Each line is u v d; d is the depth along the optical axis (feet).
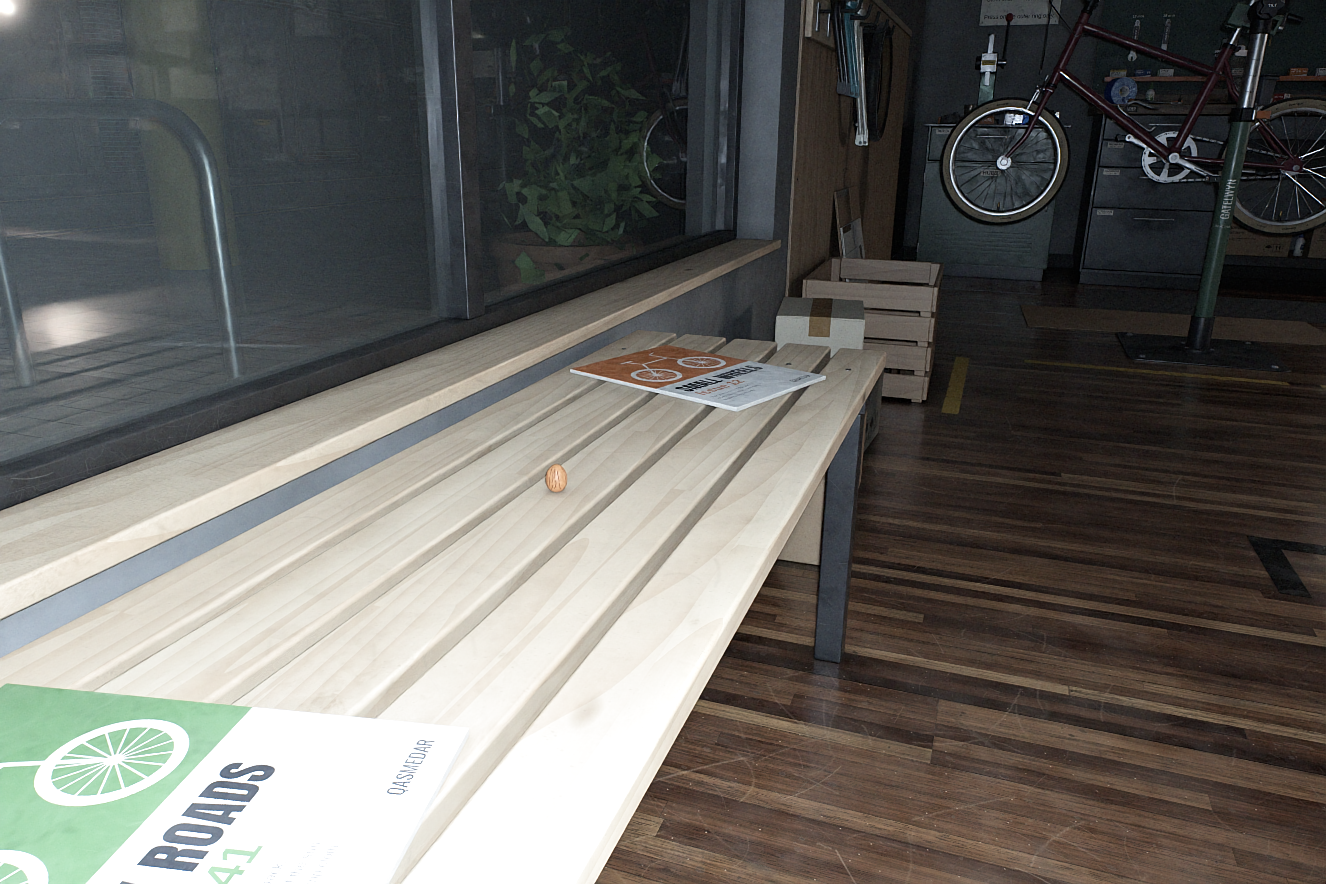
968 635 4.789
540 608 2.046
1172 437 7.999
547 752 1.573
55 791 1.442
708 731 3.994
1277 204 16.729
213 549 2.309
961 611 5.029
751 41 7.742
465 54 3.916
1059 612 5.033
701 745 3.903
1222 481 6.988
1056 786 3.685
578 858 1.346
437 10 3.812
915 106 18.177
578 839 1.381
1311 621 4.974
